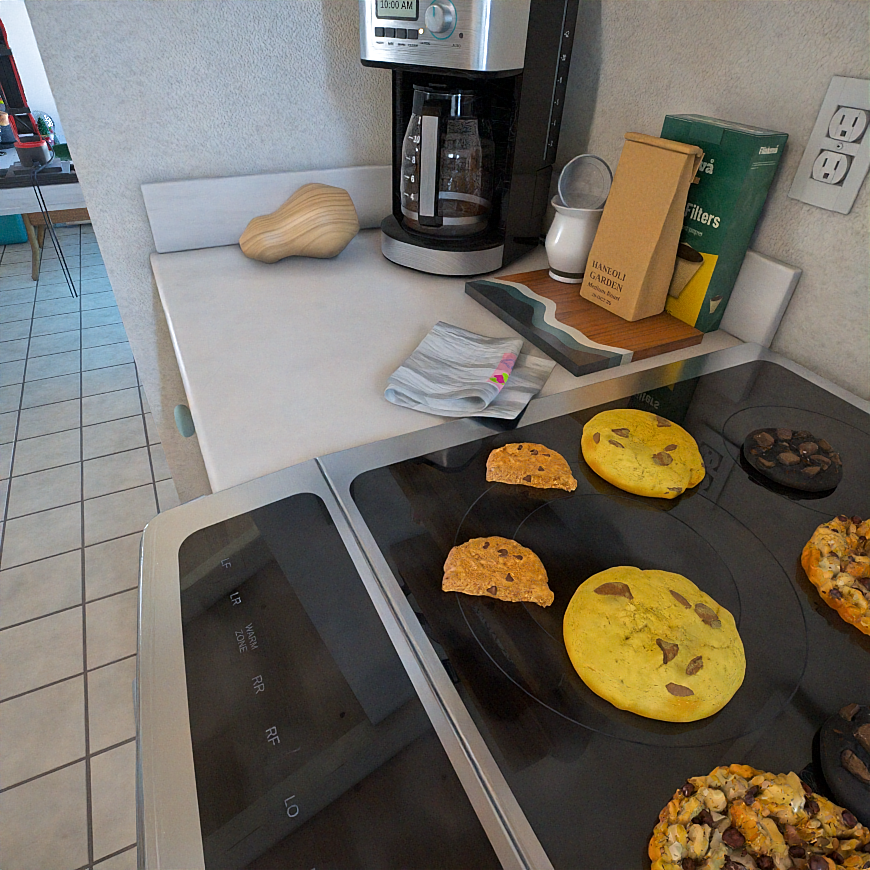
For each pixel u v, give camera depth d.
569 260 0.746
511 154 0.743
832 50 0.540
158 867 0.256
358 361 0.616
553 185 0.924
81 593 1.440
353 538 0.400
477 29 0.608
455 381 0.567
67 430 1.969
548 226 0.961
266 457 0.483
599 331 0.664
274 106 0.821
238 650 0.337
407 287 0.779
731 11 0.617
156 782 0.284
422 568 0.380
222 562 0.389
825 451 0.473
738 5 0.609
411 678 0.319
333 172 0.891
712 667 0.305
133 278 0.865
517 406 0.532
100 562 1.520
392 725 0.299
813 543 0.395
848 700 0.315
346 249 0.888
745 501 0.444
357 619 0.349
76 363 2.320
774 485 0.460
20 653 1.301
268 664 0.330
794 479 0.454
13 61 1.737
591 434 0.477
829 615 0.361
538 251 0.914
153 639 0.347
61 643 1.326
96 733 1.167
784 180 0.613
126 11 0.690
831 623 0.356
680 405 0.549
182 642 0.344
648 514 0.428
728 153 0.589
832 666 0.332
